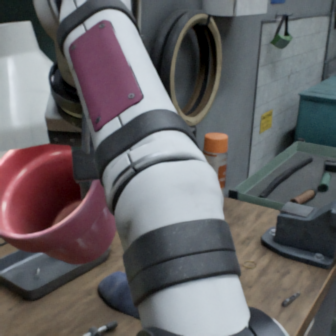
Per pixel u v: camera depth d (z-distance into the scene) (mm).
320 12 3207
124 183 243
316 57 3323
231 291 221
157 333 212
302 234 1163
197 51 1920
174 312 214
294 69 2974
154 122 257
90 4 330
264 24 2433
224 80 2180
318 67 3414
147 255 224
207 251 222
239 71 2298
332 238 1129
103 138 272
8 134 516
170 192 229
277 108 2851
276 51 2651
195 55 1913
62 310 952
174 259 219
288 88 2949
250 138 2590
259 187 1820
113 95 282
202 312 212
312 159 2088
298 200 1649
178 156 245
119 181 246
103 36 311
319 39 3298
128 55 298
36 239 541
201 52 1901
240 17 2191
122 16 328
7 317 927
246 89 2413
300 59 3034
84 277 1060
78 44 319
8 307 955
